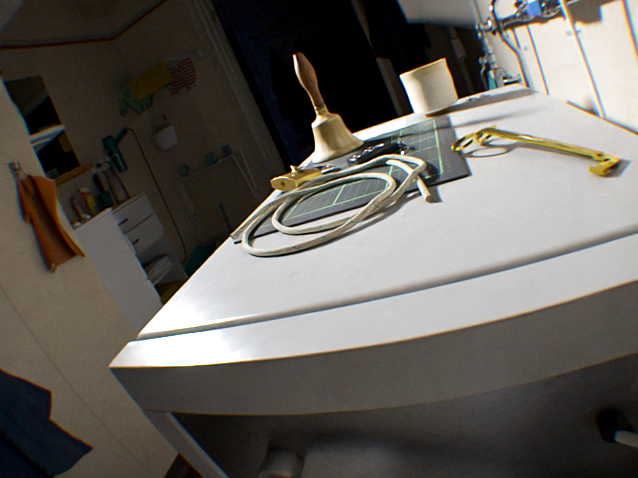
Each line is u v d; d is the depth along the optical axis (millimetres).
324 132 552
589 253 146
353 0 1976
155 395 232
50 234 995
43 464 712
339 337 175
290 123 4492
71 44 2033
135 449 1071
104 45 2311
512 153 295
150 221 2048
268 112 4493
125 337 1188
